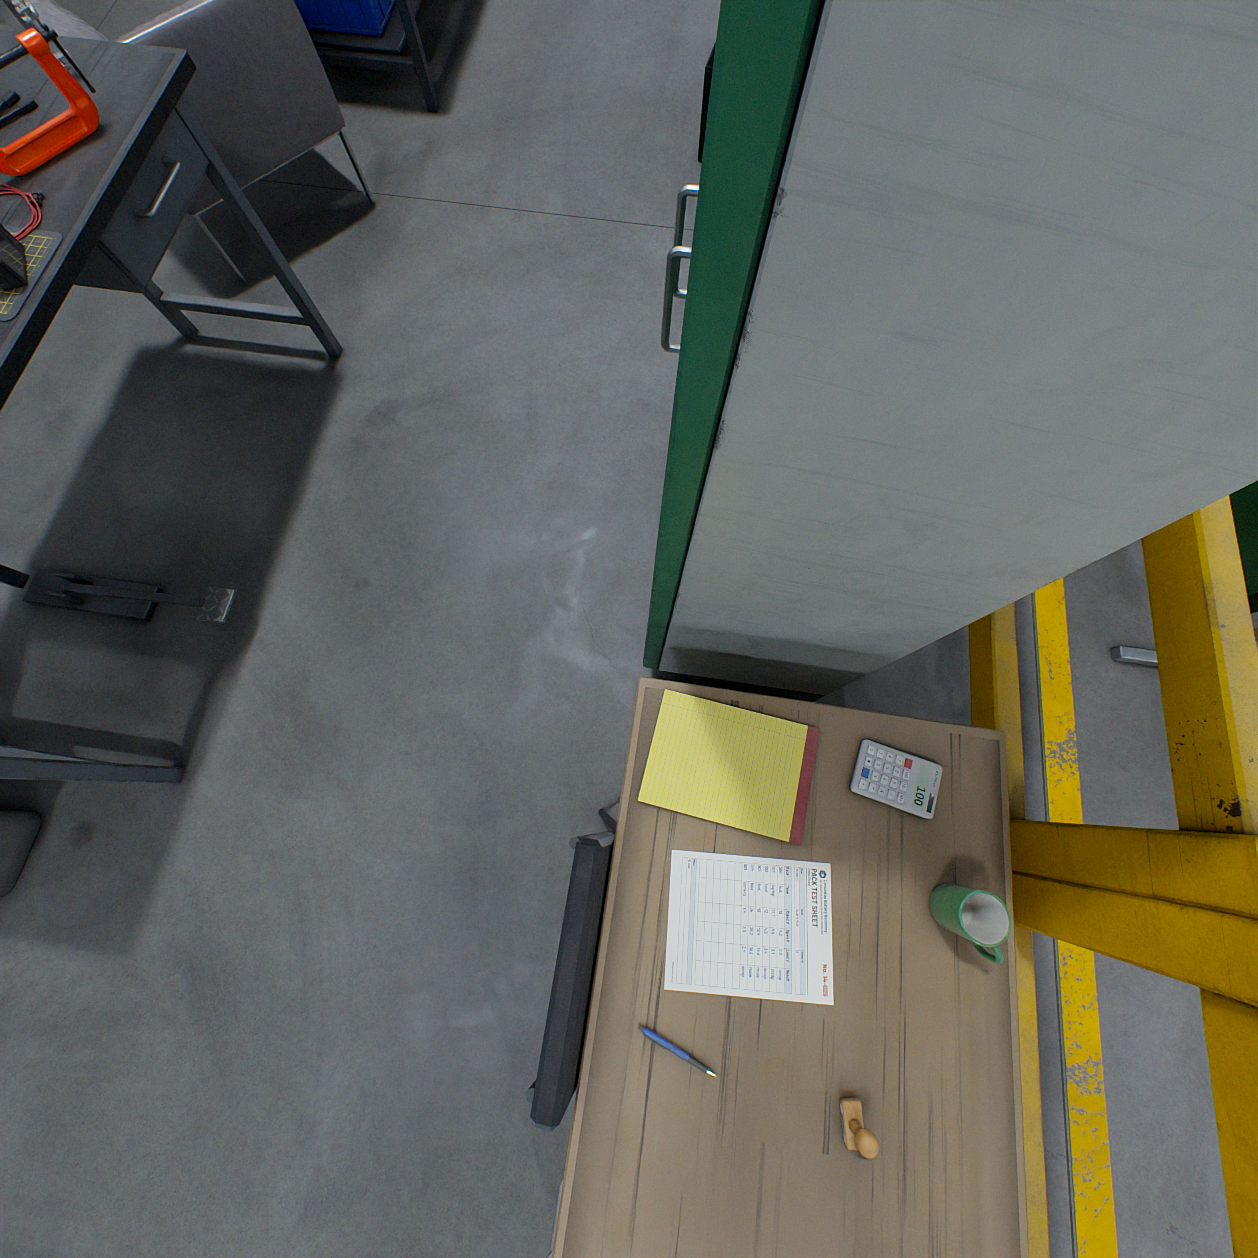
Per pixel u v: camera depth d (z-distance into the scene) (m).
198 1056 1.499
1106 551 0.669
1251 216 0.315
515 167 2.482
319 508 1.983
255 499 1.993
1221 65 0.259
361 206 2.411
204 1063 1.495
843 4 0.259
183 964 1.563
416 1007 1.534
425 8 2.809
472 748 1.739
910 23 0.261
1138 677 1.810
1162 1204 1.412
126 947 1.575
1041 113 0.286
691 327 0.450
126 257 1.318
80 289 2.272
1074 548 0.673
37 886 1.621
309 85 1.962
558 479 2.019
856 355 0.449
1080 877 0.934
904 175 0.322
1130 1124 1.460
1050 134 0.293
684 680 1.738
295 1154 1.437
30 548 1.935
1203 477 0.522
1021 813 1.187
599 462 2.041
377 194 2.432
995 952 0.847
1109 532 0.630
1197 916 0.739
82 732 1.750
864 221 0.349
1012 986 0.905
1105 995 1.546
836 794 0.992
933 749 1.015
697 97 2.620
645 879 0.950
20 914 1.599
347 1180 1.422
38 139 1.196
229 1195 1.412
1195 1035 1.519
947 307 0.397
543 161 2.493
